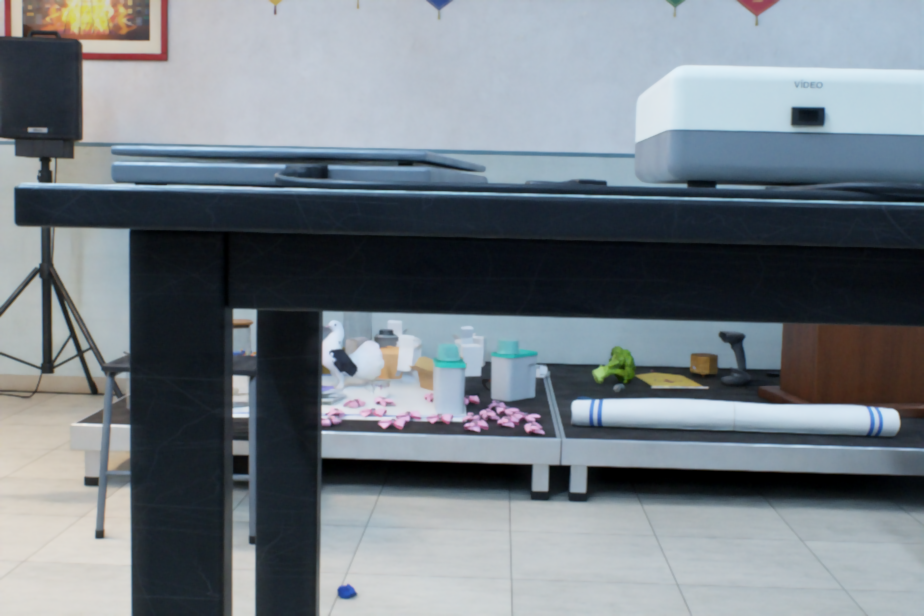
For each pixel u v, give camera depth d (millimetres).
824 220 636
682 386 4418
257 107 4992
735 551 3024
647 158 957
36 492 3447
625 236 641
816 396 3915
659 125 888
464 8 4919
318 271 705
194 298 704
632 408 3606
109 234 5068
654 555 2975
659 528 3222
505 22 4919
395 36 4941
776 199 648
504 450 3449
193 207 649
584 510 3392
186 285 704
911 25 4857
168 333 707
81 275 5090
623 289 699
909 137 831
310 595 1102
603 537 3124
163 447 714
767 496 3600
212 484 715
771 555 2996
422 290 704
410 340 4370
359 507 3369
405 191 658
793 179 842
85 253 5080
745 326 5003
